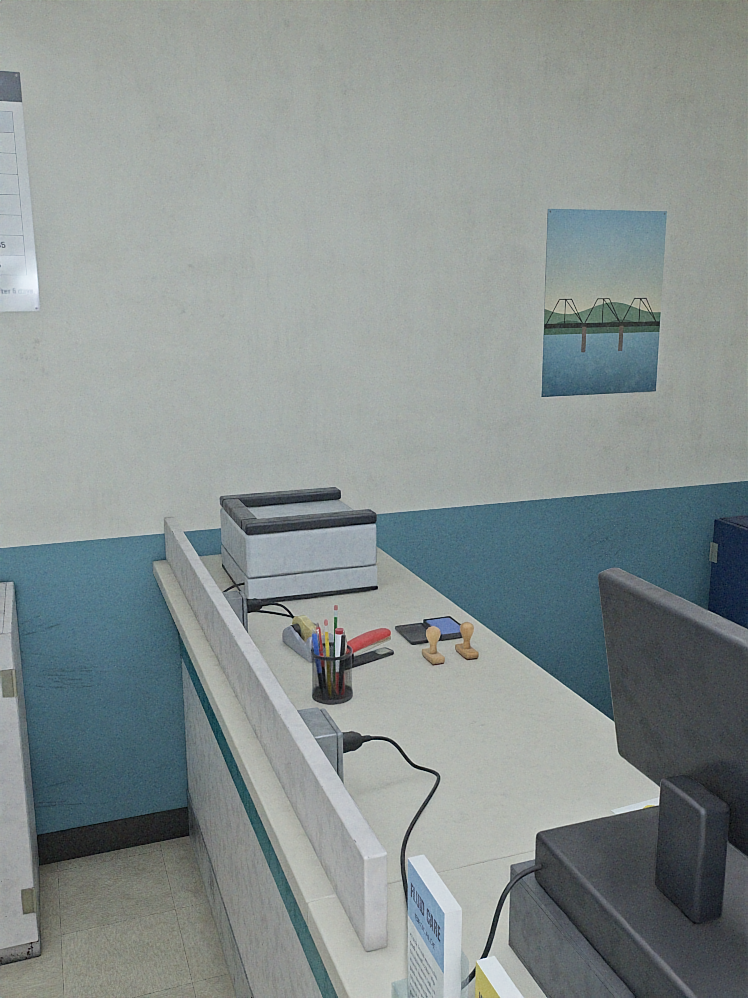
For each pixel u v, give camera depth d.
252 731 1.724
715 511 3.488
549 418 3.170
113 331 2.640
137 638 2.841
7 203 2.483
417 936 0.961
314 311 2.822
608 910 0.960
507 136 2.917
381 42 2.729
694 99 3.111
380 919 1.147
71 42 2.461
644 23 2.996
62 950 2.510
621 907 0.961
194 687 2.665
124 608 2.809
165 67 2.548
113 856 2.919
